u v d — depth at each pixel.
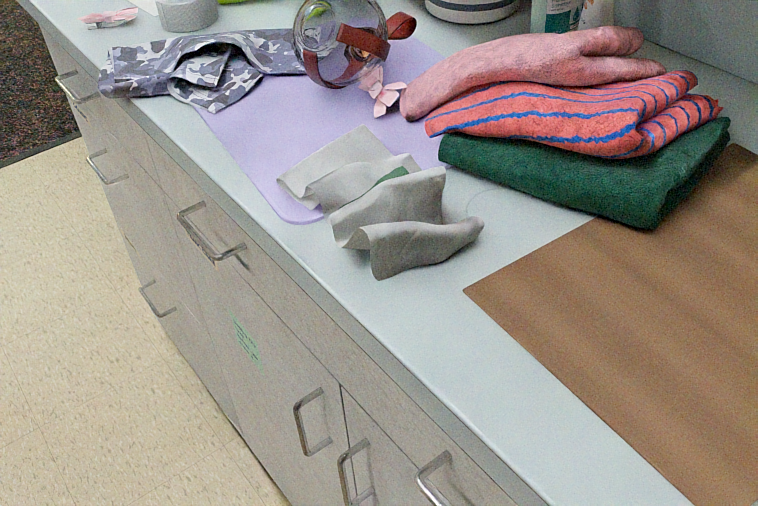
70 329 1.770
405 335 0.497
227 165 0.665
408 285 0.533
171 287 1.272
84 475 1.458
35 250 2.008
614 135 0.539
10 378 1.663
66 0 0.997
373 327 0.504
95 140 1.227
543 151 0.591
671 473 0.403
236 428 1.398
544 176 0.581
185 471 1.453
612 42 0.617
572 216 0.581
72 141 2.433
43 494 1.430
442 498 0.614
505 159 0.604
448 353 0.482
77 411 1.581
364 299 0.525
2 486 1.448
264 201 0.620
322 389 0.764
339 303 0.529
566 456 0.419
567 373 0.460
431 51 0.804
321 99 0.738
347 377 0.676
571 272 0.529
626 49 0.645
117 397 1.604
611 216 0.560
